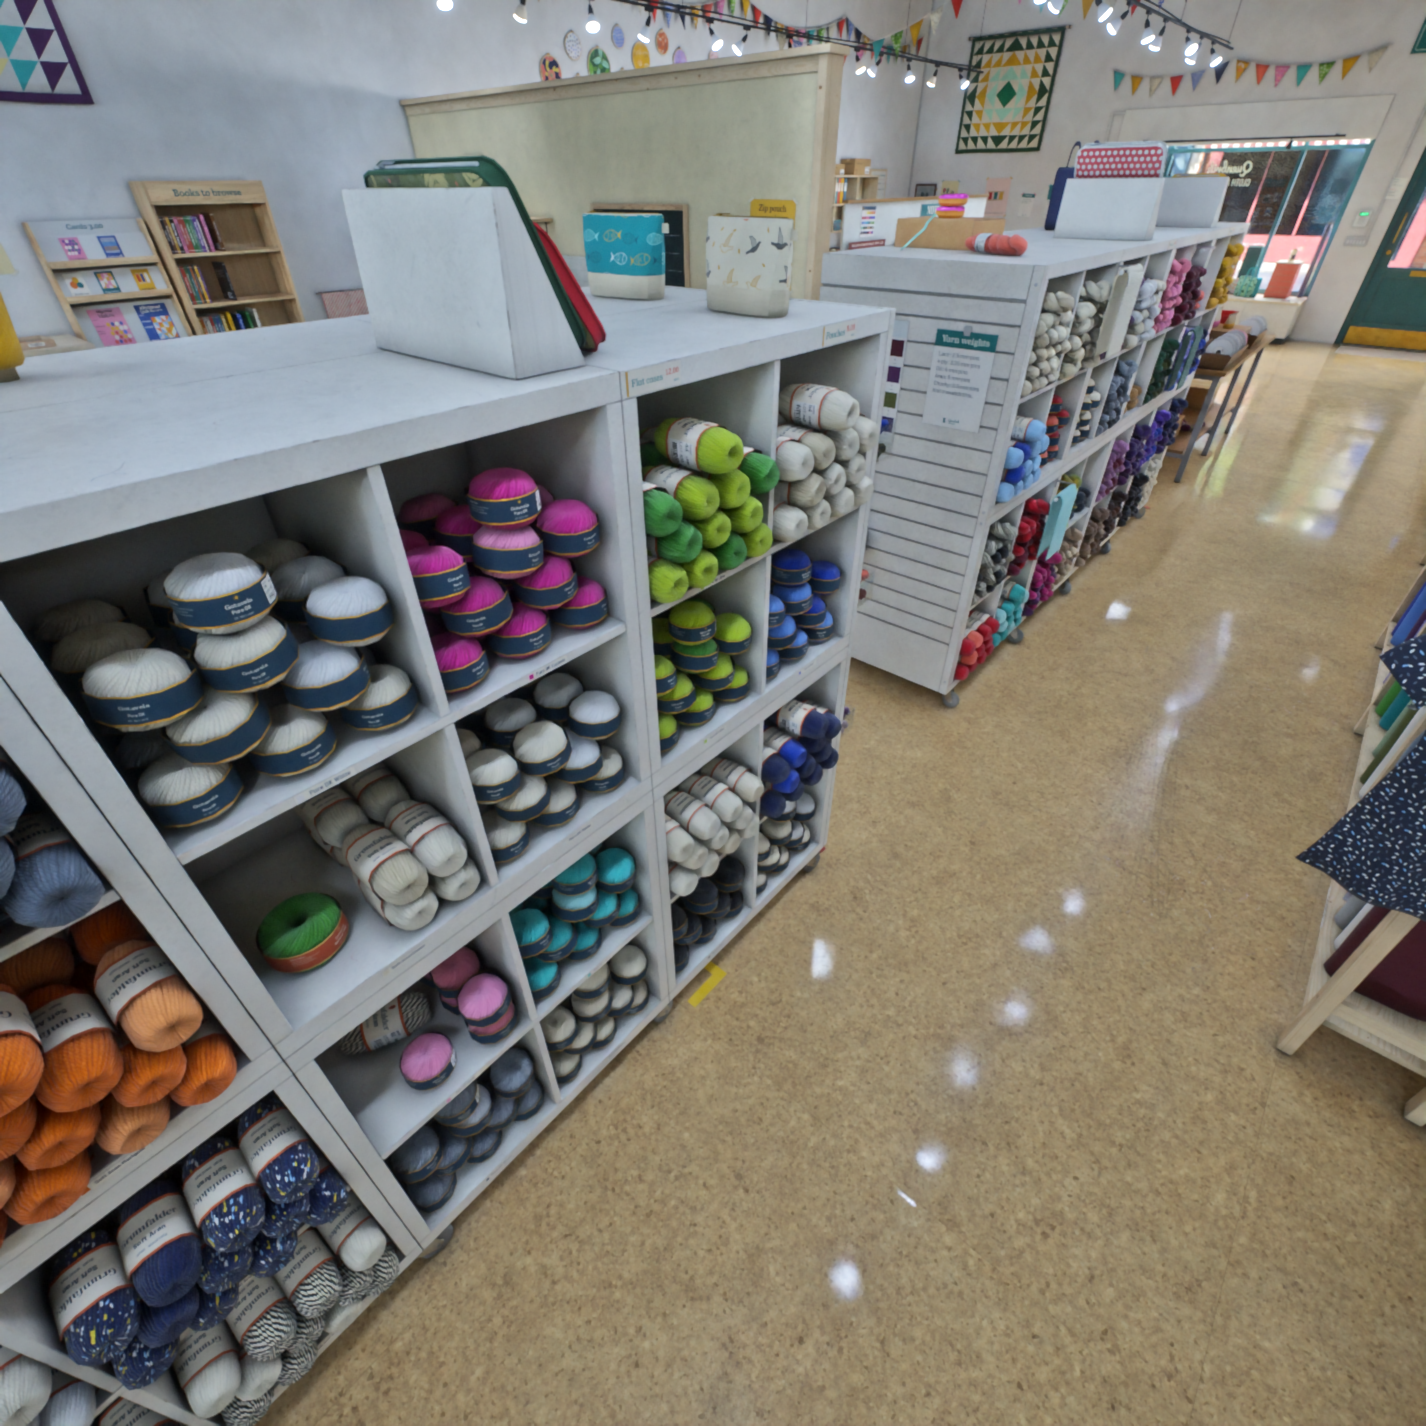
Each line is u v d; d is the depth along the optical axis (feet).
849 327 4.300
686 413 4.510
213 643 2.457
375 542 2.744
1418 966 5.601
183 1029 2.717
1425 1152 5.474
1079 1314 4.712
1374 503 16.284
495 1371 4.510
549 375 3.085
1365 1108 5.736
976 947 6.967
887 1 33.174
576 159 17.384
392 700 2.985
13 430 2.454
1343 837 4.369
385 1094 4.314
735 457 3.780
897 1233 5.082
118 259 16.917
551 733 3.887
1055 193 10.979
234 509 3.336
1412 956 5.594
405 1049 4.327
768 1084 5.928
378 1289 4.402
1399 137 27.883
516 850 3.934
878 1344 4.599
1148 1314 4.709
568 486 3.614
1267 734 9.585
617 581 3.709
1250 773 8.963
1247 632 11.731
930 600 9.291
